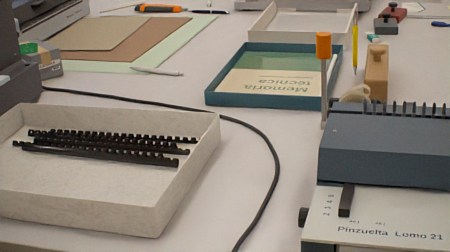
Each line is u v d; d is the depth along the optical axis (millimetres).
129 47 1588
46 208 840
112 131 1118
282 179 932
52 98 1300
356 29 1271
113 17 1872
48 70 1407
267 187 914
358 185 801
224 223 834
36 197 836
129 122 1102
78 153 1022
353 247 694
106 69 1449
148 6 1910
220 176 952
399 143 800
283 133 1077
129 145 1035
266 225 823
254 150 1025
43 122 1155
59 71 1427
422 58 1390
